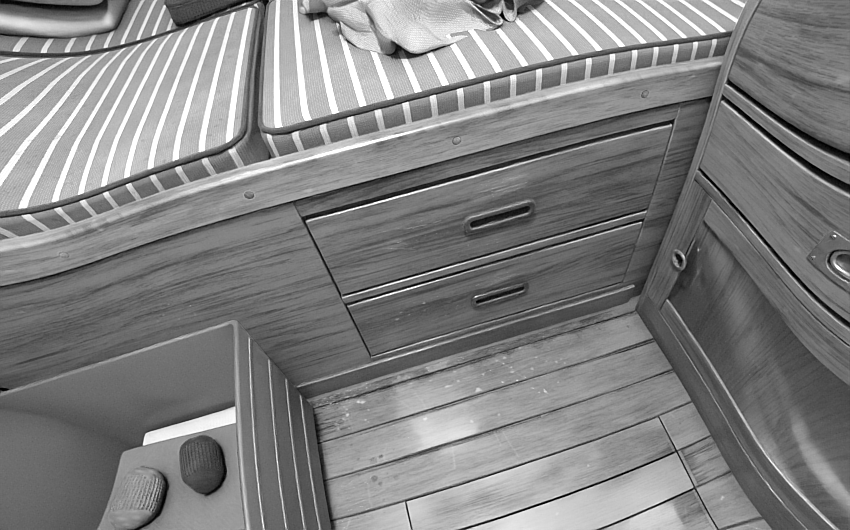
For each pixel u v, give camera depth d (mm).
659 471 747
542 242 745
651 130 619
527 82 541
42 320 576
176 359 626
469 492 771
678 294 791
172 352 612
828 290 462
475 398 879
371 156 527
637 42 545
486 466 796
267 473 534
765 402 609
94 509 665
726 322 671
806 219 464
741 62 490
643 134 620
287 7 773
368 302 743
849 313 450
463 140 544
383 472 810
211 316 667
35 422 618
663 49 548
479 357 935
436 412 870
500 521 735
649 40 547
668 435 788
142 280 577
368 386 922
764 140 493
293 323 732
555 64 533
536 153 598
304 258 628
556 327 957
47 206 482
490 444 819
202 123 536
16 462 592
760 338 595
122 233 508
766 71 462
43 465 615
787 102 448
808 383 525
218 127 526
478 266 759
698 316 746
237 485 623
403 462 817
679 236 735
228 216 537
